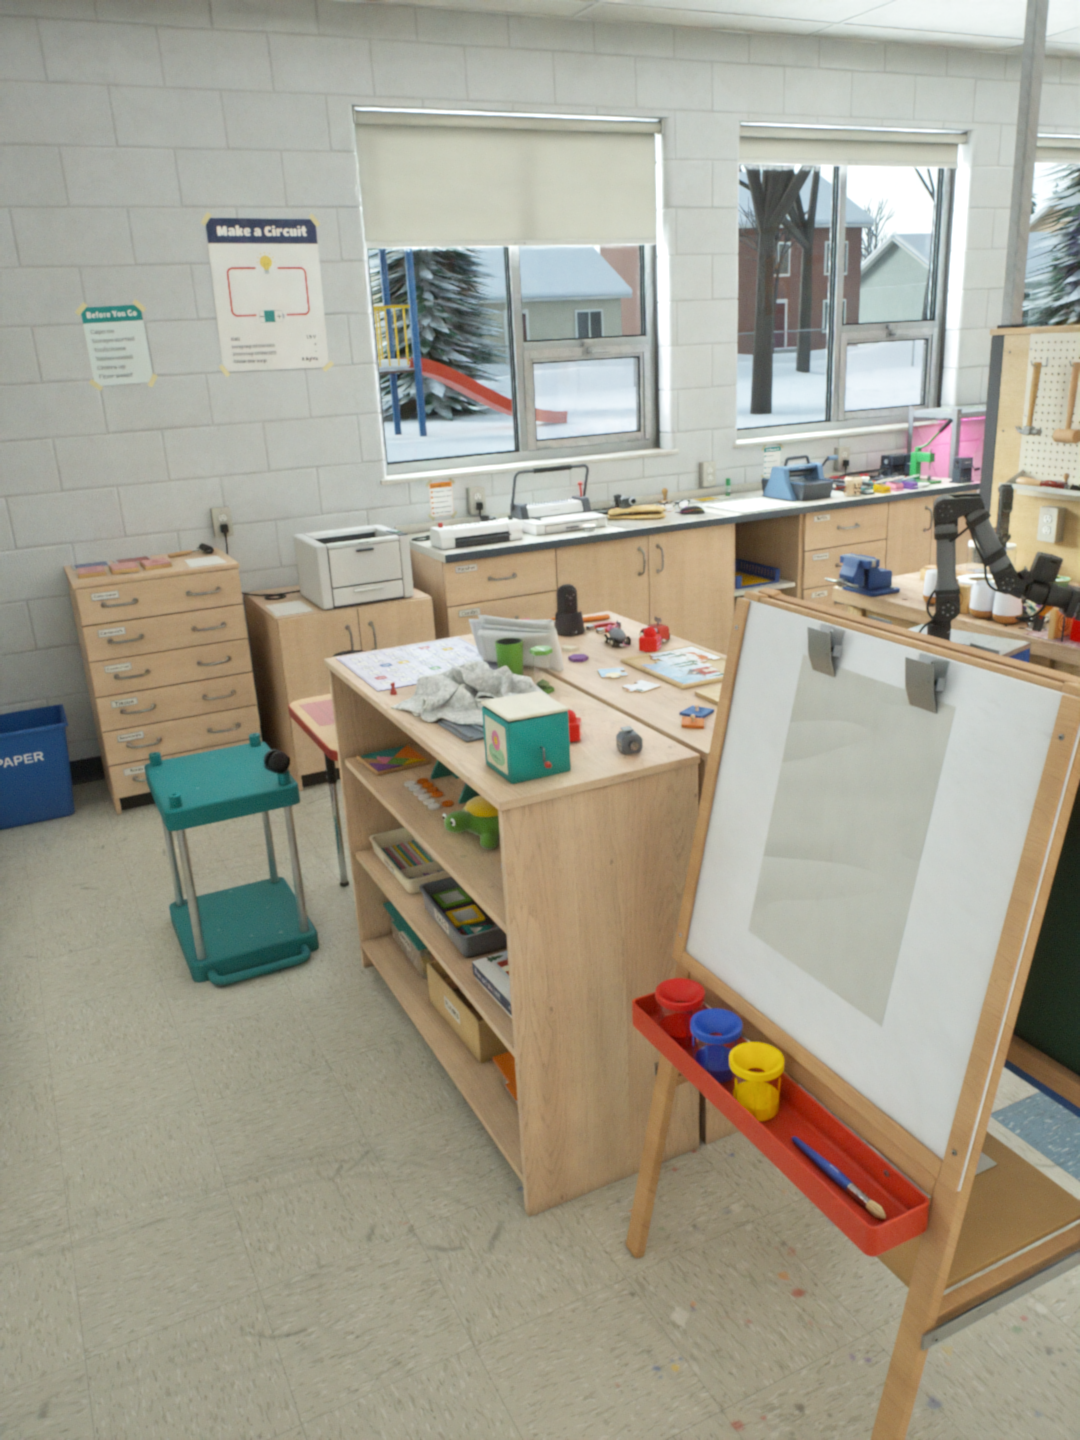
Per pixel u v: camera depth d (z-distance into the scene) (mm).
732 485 5582
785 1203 2205
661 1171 2306
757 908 1772
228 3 4070
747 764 1801
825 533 5217
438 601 4538
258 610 4433
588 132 4875
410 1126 2477
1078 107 5952
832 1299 1983
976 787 1395
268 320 4426
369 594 4305
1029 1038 1684
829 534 5229
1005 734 1357
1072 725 1268
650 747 2117
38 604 4336
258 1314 2013
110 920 3455
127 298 4185
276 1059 2735
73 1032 2888
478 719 2272
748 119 5120
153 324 4248
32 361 4102
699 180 5090
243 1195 2299
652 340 5349
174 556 4376
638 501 5362
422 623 4406
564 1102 2162
